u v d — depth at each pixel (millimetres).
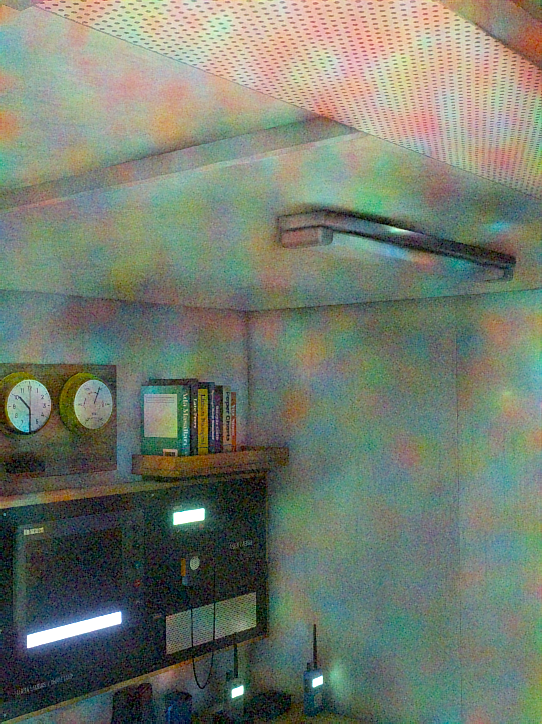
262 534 2977
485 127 694
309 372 2949
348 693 2833
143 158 1041
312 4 469
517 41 538
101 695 2588
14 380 2331
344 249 1427
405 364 2726
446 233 1566
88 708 2551
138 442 2721
